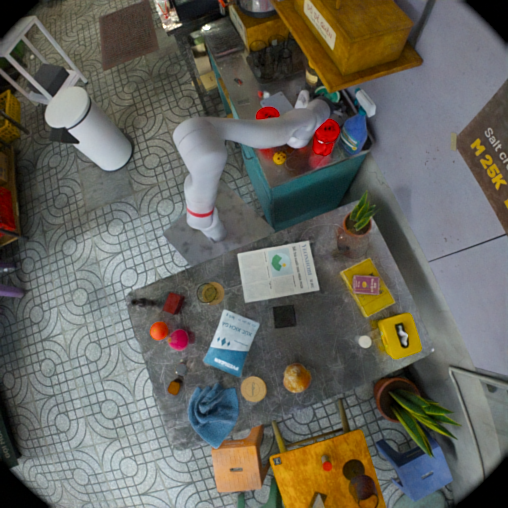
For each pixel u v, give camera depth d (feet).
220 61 4.219
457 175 2.456
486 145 2.002
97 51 8.030
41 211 6.985
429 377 4.575
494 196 2.116
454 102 2.140
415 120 2.717
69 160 7.224
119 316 6.207
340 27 1.941
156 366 3.548
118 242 6.579
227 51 4.172
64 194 7.014
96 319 6.242
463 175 2.382
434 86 2.275
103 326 6.193
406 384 4.845
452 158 2.435
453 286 3.127
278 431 4.937
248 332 3.437
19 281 6.636
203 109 6.854
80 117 5.153
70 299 6.401
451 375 3.717
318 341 3.432
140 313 3.710
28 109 7.835
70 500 5.397
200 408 3.194
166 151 6.967
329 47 2.249
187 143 1.816
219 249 4.134
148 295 3.751
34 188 7.164
